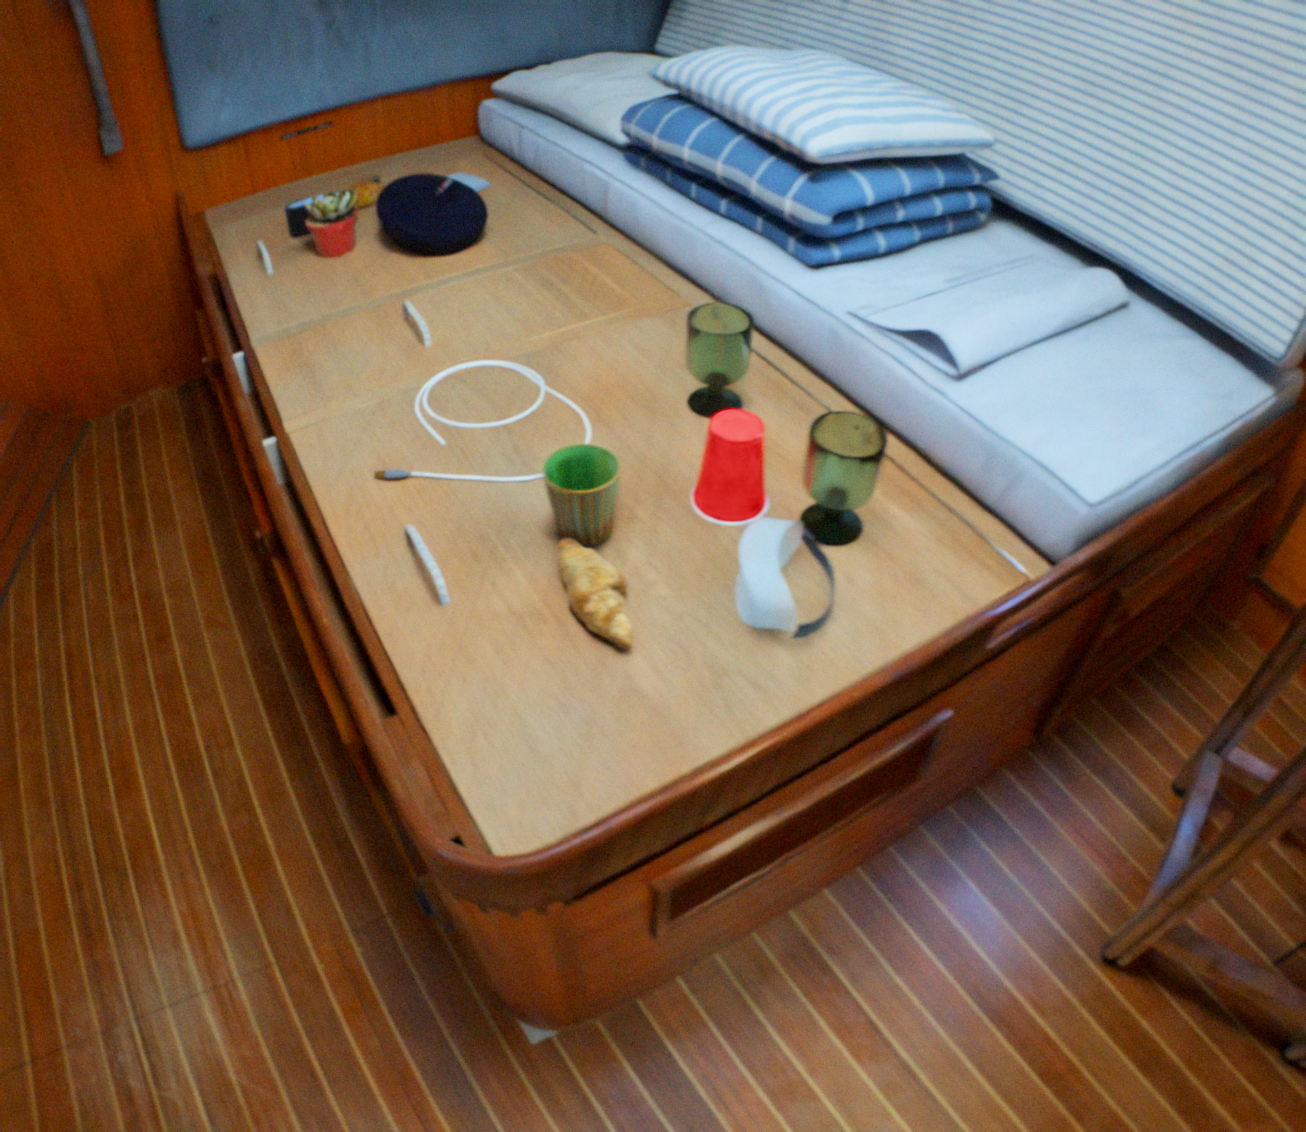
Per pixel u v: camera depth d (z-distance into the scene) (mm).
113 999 991
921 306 1209
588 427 1179
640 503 1079
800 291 1256
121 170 1633
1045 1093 957
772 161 1272
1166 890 965
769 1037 1038
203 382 2084
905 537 1048
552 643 920
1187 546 1126
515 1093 972
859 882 1202
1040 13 1268
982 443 1040
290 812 1248
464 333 1363
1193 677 1467
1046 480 972
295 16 1603
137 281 1832
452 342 1344
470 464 1127
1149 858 1208
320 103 1791
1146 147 1177
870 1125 945
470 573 989
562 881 702
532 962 824
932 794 1184
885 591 984
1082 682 1241
